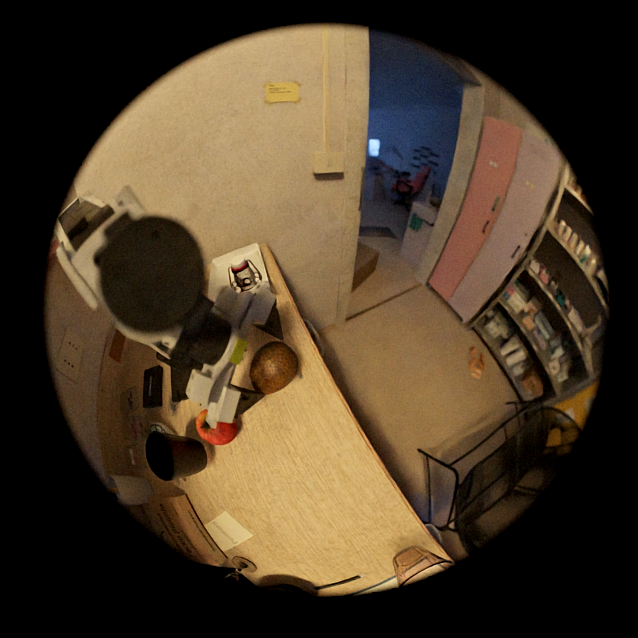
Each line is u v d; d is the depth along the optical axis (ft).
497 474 0.889
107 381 0.501
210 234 1.500
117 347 0.764
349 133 1.224
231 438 0.595
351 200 1.983
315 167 1.412
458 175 2.536
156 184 0.751
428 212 4.374
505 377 3.125
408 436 2.761
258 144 1.040
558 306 1.228
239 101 0.579
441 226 3.878
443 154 7.053
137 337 0.206
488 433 2.288
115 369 0.653
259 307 0.655
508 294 2.786
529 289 2.571
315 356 0.998
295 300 3.035
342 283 3.248
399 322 4.598
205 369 0.517
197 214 1.256
